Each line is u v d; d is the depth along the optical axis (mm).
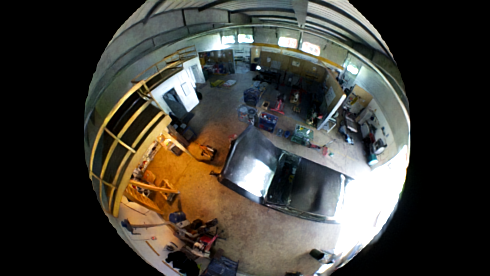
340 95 2923
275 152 2750
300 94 6470
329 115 3732
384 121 2306
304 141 4215
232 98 6415
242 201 2984
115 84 2385
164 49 5067
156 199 2649
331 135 4503
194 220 2234
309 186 1997
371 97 3617
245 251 1833
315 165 2334
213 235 2110
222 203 2926
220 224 2459
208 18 1618
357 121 5044
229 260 1461
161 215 2274
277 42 8075
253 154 2237
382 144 2204
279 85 7526
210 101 6320
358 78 5387
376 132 3081
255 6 1601
